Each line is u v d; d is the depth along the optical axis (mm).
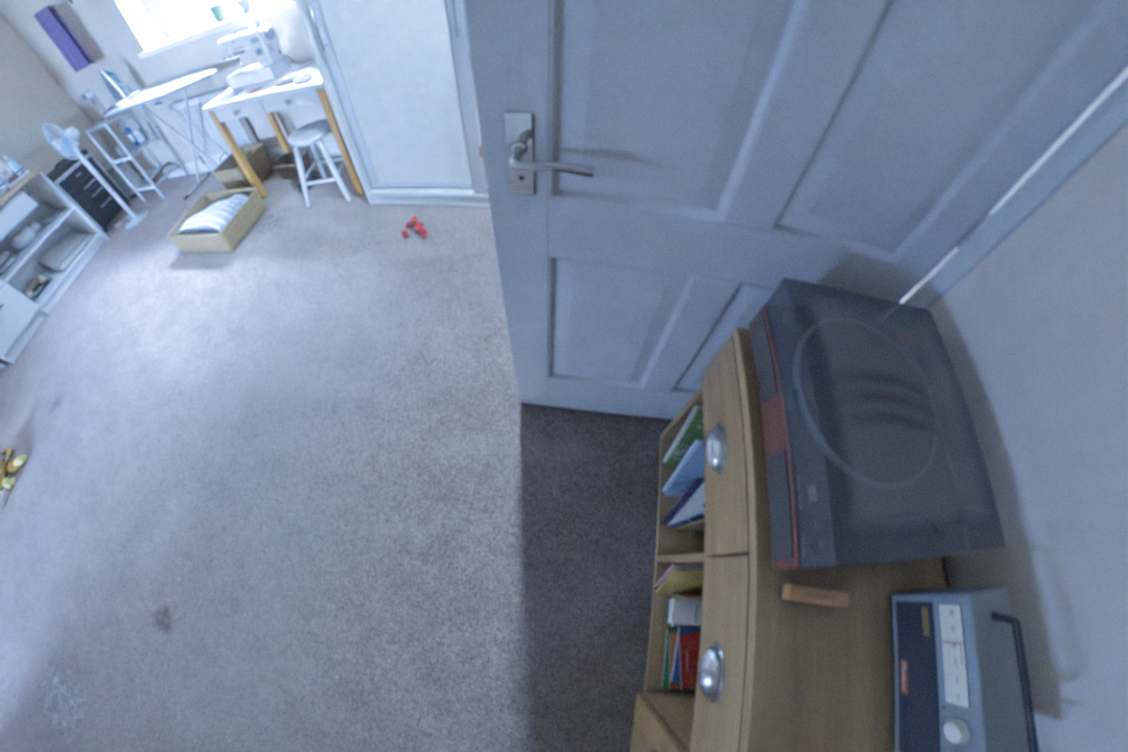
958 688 247
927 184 430
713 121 450
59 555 914
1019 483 347
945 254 525
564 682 934
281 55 1533
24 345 1485
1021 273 372
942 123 345
